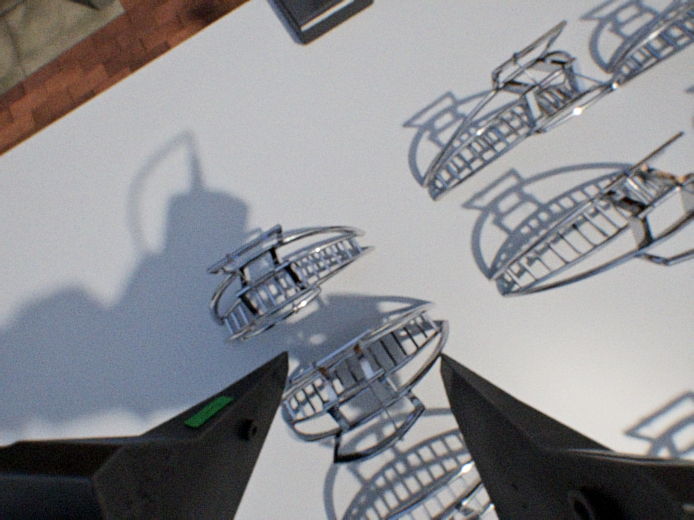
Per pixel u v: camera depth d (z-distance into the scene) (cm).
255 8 20.0
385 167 16.2
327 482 13.6
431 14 17.7
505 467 7.2
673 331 12.7
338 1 17.5
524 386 13.1
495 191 15.0
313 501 13.5
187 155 18.4
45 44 128.2
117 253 17.8
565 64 11.0
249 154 17.7
